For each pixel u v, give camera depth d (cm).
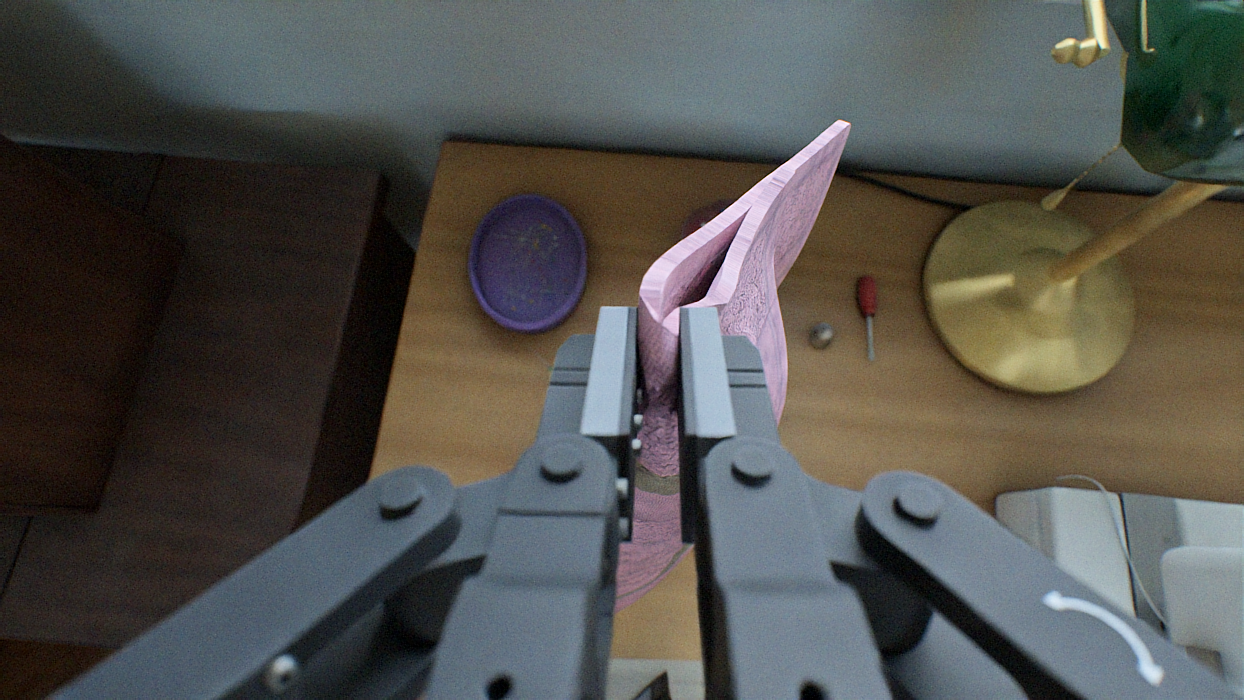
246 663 5.7
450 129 61.2
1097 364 51.6
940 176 60.5
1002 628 5.9
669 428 12.1
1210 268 55.9
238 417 51.4
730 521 7.0
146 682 5.6
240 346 53.2
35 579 48.1
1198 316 54.7
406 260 67.5
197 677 5.6
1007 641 5.9
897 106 51.7
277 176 57.9
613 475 8.3
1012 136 53.8
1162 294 55.3
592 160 60.1
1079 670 5.6
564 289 54.8
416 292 56.5
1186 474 50.8
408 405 53.5
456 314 55.8
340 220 56.5
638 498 15.2
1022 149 55.3
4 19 52.4
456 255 57.5
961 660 7.6
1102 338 51.5
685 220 55.2
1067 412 52.4
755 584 6.0
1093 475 50.9
